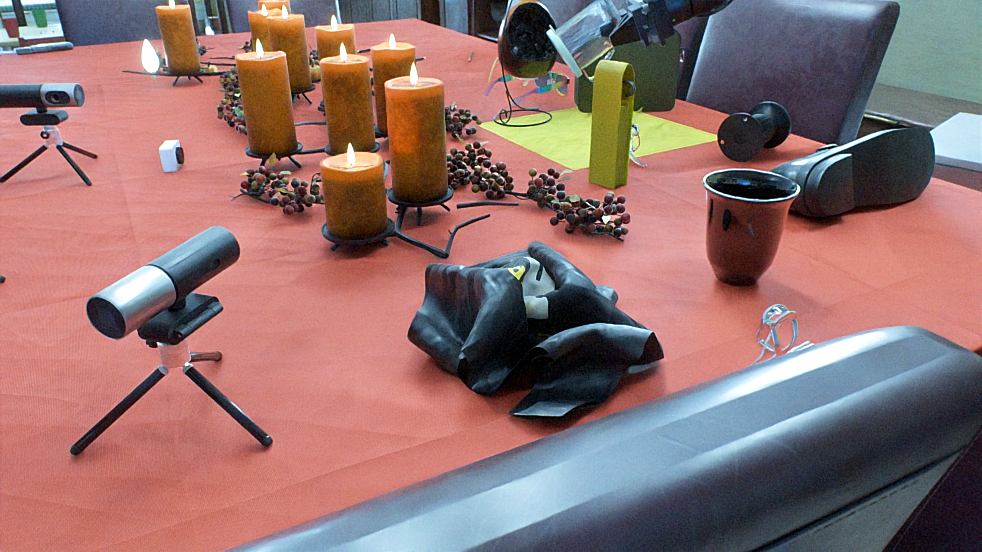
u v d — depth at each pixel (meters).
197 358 0.633
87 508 0.528
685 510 0.225
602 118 1.072
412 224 0.993
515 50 1.421
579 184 1.125
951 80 2.631
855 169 0.987
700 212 1.018
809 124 1.394
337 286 0.833
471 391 0.650
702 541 0.229
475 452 0.577
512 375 0.662
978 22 2.511
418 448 0.582
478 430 0.601
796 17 1.420
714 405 0.263
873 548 0.336
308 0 2.717
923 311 0.764
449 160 1.120
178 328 0.561
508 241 0.938
